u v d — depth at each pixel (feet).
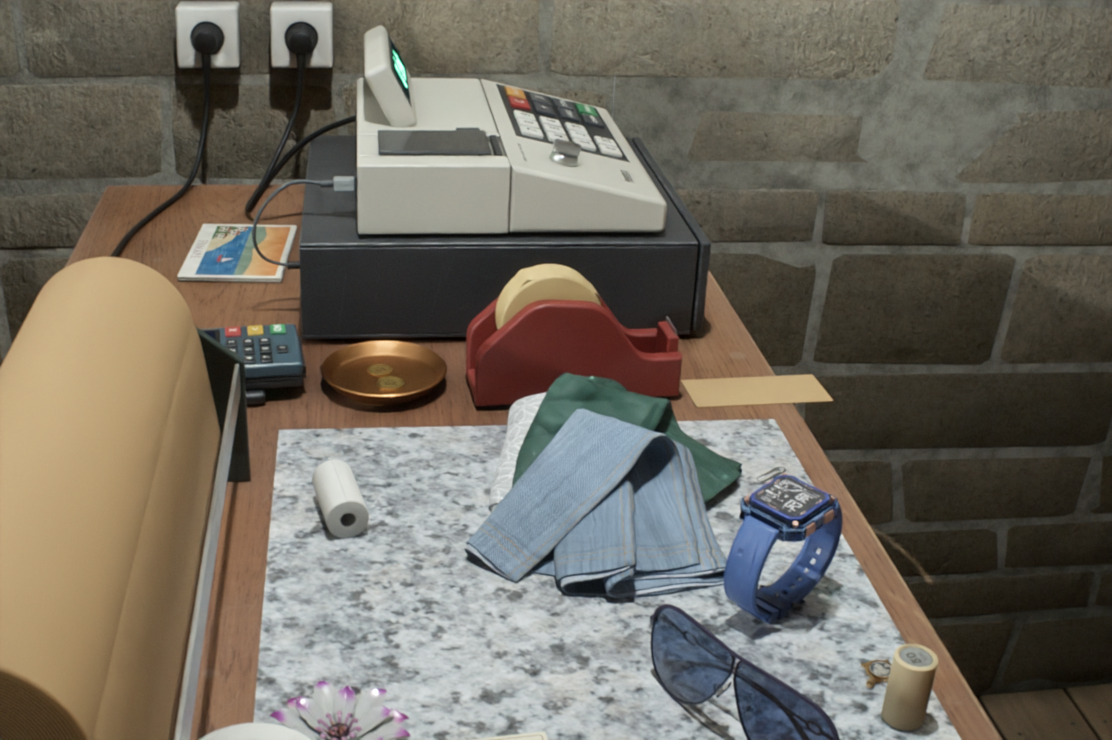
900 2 5.523
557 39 5.396
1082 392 6.512
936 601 6.951
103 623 1.885
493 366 3.506
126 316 2.615
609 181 3.889
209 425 2.918
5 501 1.949
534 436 3.170
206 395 2.929
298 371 3.520
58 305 2.618
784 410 3.653
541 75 5.455
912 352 6.266
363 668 2.568
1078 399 6.526
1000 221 6.032
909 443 6.491
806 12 5.484
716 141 5.683
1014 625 7.115
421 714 2.457
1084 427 6.603
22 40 5.090
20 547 1.859
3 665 1.643
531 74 5.447
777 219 5.876
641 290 3.942
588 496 2.971
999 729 7.059
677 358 3.614
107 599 1.930
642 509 3.014
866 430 6.423
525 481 3.011
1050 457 6.660
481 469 3.276
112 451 2.205
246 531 2.983
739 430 3.525
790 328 6.124
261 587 2.795
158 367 2.568
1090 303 6.292
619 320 3.974
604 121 4.565
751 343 4.040
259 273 4.298
